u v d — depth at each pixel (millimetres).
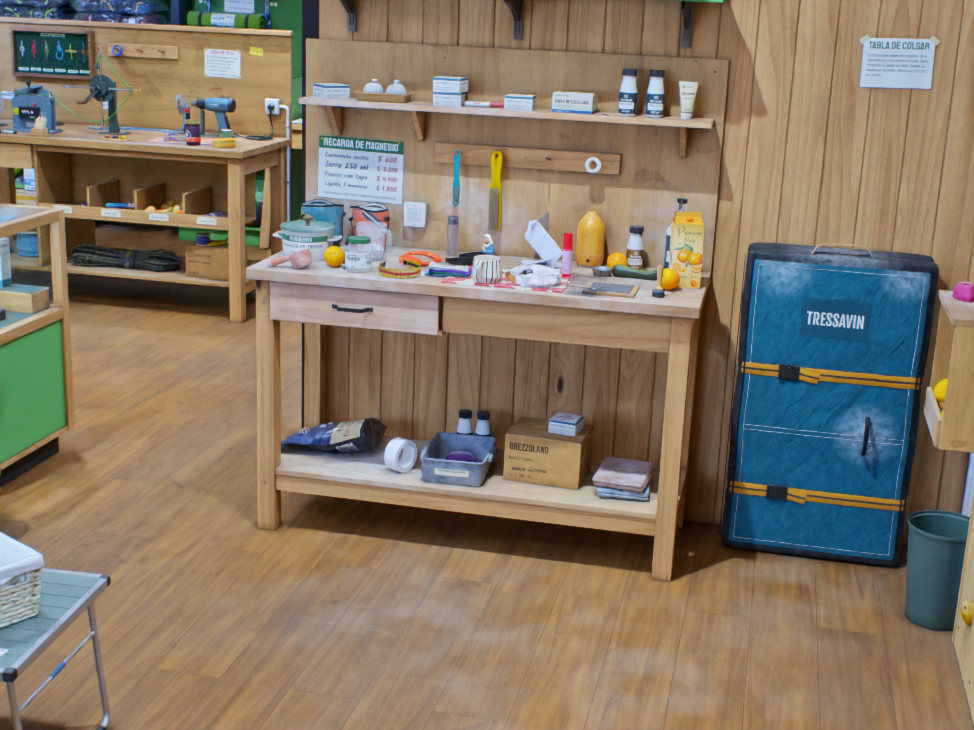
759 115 4229
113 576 4022
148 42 7442
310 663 3558
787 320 4164
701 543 4440
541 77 4334
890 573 4266
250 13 8871
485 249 4159
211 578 4036
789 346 4184
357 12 4426
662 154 4313
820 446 4243
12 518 4416
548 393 4624
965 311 3644
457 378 4681
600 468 4282
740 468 4327
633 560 4286
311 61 4488
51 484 4720
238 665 3533
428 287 4037
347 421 4560
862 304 4100
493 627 3799
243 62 7352
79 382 5900
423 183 4512
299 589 3987
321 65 4484
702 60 4211
